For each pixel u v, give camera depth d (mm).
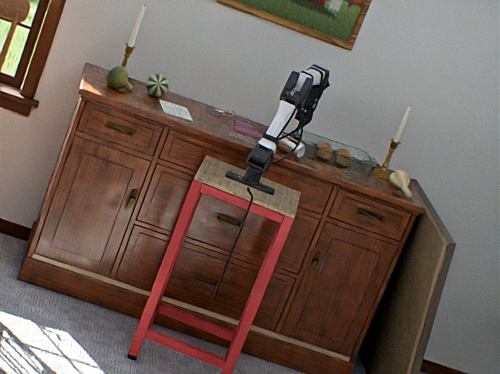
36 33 6026
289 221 5224
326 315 5889
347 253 5802
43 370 5083
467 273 6377
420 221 5788
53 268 5770
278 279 5829
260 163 5353
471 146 6181
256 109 6089
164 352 5636
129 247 5762
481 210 6281
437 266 5412
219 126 5757
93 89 5564
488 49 6042
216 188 5228
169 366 5525
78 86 6025
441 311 6434
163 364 5522
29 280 5783
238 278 5821
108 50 5979
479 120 6144
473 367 6532
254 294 5317
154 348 5637
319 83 5554
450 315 6442
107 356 5399
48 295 5748
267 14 5941
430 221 5631
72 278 5788
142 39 5969
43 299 5690
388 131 6144
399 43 6018
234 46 5995
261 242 5773
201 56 6003
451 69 6065
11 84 6095
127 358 5450
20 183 6156
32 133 6084
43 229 5722
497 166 6216
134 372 5353
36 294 5712
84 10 5919
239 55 6008
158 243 5757
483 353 6511
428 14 5982
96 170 5644
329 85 5640
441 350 6498
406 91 6089
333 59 6030
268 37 5988
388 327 5983
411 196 5840
